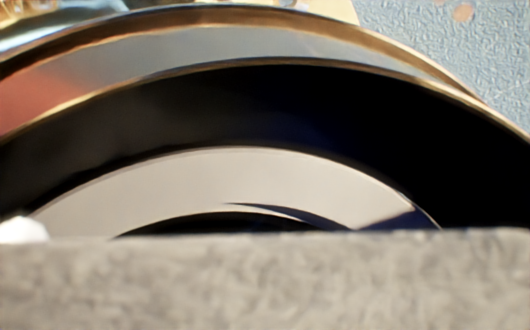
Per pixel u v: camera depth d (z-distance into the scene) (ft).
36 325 0.167
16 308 0.170
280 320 0.168
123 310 0.170
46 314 0.169
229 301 0.172
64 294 0.173
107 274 0.177
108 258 0.181
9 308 0.170
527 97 0.887
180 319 0.168
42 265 0.179
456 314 0.169
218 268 0.179
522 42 0.881
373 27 0.907
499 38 0.885
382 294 0.173
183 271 0.178
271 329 0.166
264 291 0.174
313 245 0.185
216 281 0.176
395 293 0.174
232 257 0.181
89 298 0.172
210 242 0.186
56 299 0.172
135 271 0.178
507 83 0.889
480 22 0.886
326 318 0.168
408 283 0.176
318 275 0.177
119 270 0.178
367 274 0.178
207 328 0.166
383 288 0.175
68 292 0.174
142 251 0.183
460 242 0.185
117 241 0.187
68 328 0.166
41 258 0.181
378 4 0.904
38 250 0.183
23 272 0.178
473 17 0.887
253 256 0.182
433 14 0.894
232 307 0.171
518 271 0.178
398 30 0.903
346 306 0.171
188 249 0.183
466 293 0.174
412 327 0.167
